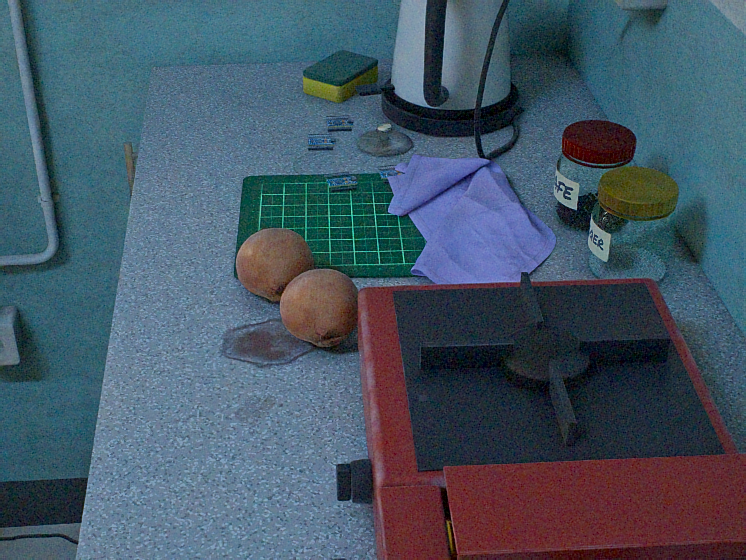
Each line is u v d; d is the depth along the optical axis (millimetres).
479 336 950
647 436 846
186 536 869
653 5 1252
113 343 1074
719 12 1110
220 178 1347
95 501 899
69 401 1960
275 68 1621
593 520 753
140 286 1155
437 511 783
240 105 1517
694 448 835
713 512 759
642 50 1343
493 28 1281
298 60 1662
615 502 767
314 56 1661
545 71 1616
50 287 1831
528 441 841
